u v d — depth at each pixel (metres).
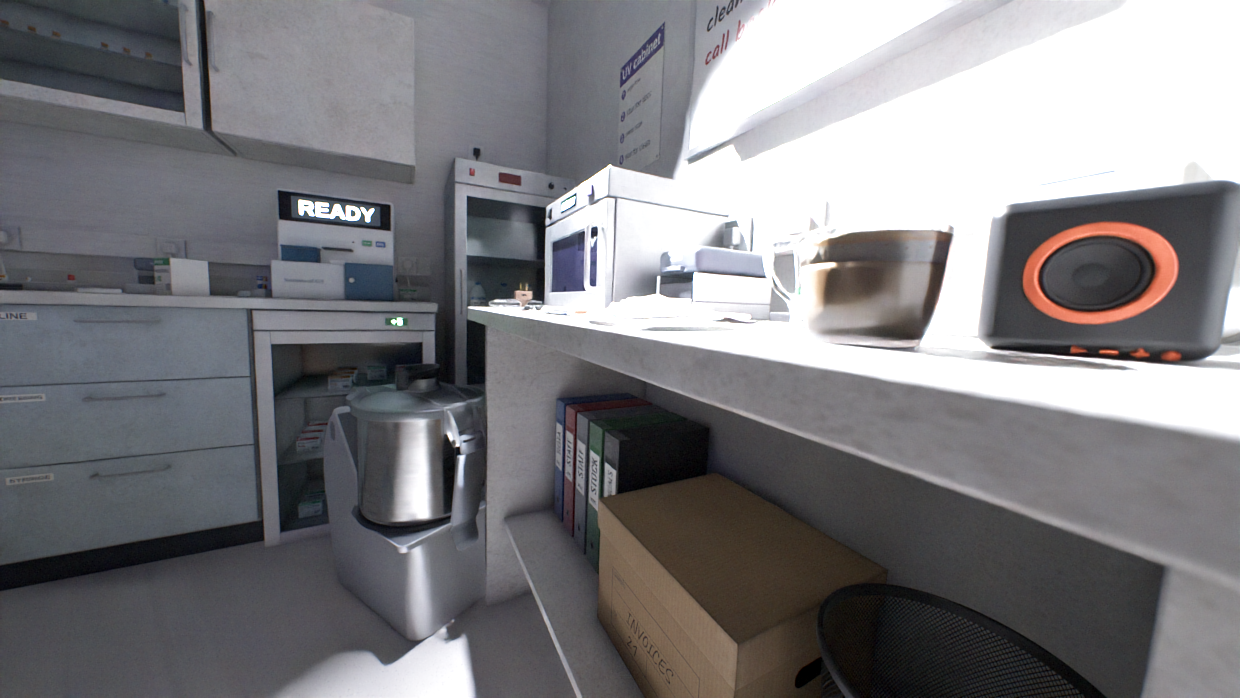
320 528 1.516
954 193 0.566
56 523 1.198
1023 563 0.544
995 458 0.114
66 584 1.235
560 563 1.000
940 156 0.621
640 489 0.853
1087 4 0.486
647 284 0.877
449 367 1.960
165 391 1.280
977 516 0.587
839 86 0.764
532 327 0.537
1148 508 0.091
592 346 0.363
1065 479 0.102
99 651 1.012
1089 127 0.486
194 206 1.694
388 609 1.118
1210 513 0.084
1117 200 0.200
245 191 1.765
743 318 0.515
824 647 0.430
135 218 1.617
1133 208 0.197
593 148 1.766
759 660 0.486
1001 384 0.116
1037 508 0.107
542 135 2.350
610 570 0.770
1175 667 0.117
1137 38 0.453
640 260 0.863
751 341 0.241
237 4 1.460
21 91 1.253
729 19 1.004
